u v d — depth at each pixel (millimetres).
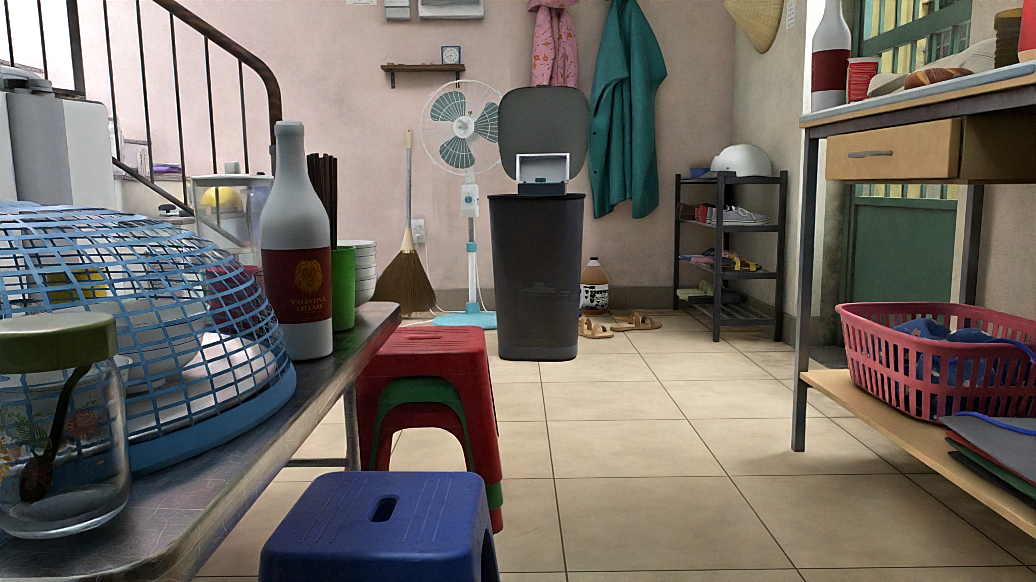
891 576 1222
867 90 1572
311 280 849
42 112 1328
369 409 1352
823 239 2860
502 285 2694
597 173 3607
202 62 3635
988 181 1120
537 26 3510
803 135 2802
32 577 388
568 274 2653
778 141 3049
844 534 1368
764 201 3229
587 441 1876
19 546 422
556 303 2667
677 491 1567
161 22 3606
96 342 431
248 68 3640
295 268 838
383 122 3680
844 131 1496
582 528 1405
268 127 3681
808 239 1708
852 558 1281
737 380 2431
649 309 3803
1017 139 1102
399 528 875
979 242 1710
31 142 1309
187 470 532
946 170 1113
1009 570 1236
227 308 636
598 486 1598
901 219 2455
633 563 1273
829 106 1616
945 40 6221
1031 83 937
